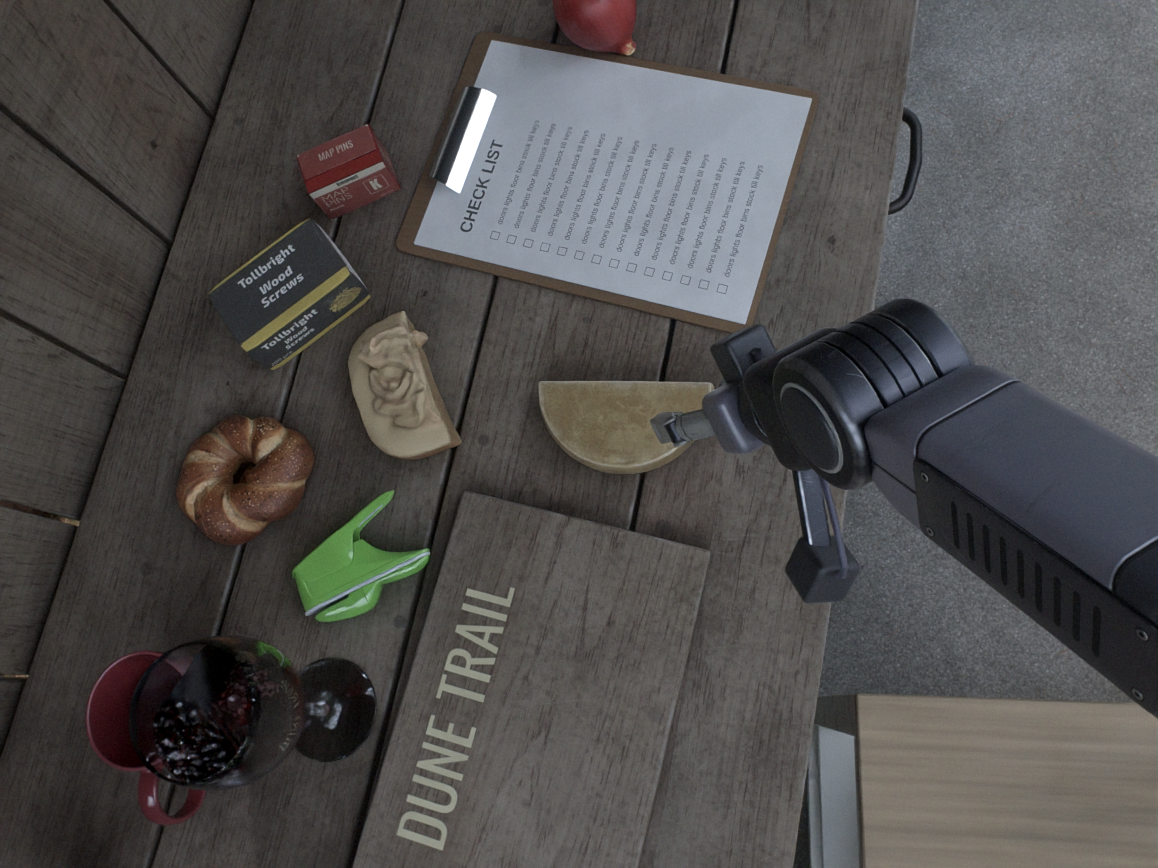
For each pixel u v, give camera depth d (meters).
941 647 1.495
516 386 0.812
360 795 0.742
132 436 0.860
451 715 0.729
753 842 0.687
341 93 0.923
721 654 0.726
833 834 1.314
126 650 0.806
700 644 0.730
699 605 0.730
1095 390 1.561
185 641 0.799
